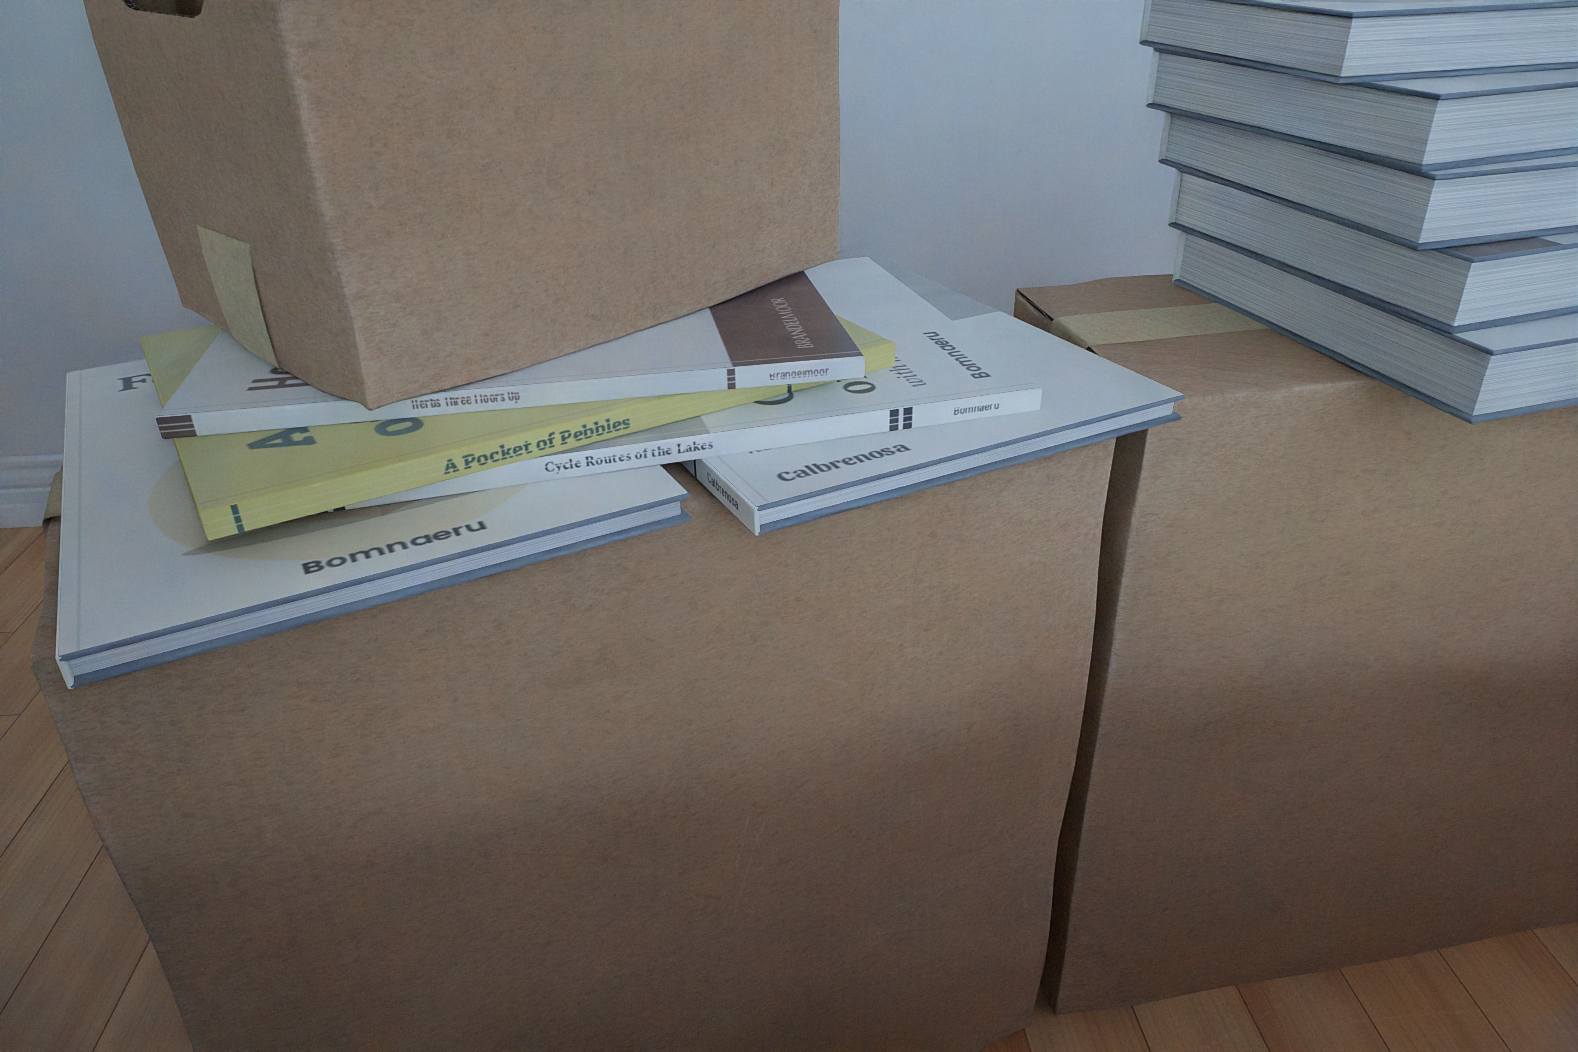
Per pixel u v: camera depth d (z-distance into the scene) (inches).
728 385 18.55
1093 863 28.12
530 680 18.47
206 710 16.37
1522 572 25.89
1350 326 22.79
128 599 14.94
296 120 14.66
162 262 51.79
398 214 15.95
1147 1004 31.63
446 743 18.33
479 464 17.05
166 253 20.65
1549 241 20.45
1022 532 21.87
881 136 51.73
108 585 15.26
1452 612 26.11
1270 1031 30.82
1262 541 23.97
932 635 22.02
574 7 16.78
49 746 42.15
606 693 19.24
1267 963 31.71
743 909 23.26
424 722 17.99
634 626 18.89
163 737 16.28
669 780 20.73
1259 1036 30.69
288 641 16.42
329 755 17.53
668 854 21.58
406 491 17.16
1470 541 25.13
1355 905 31.00
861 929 25.45
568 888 20.90
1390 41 19.99
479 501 17.23
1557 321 20.86
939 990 27.92
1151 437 22.28
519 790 19.37
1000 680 23.49
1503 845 30.97
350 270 15.79
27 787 40.20
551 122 17.15
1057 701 24.68
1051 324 26.19
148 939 34.18
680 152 19.15
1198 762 26.94
